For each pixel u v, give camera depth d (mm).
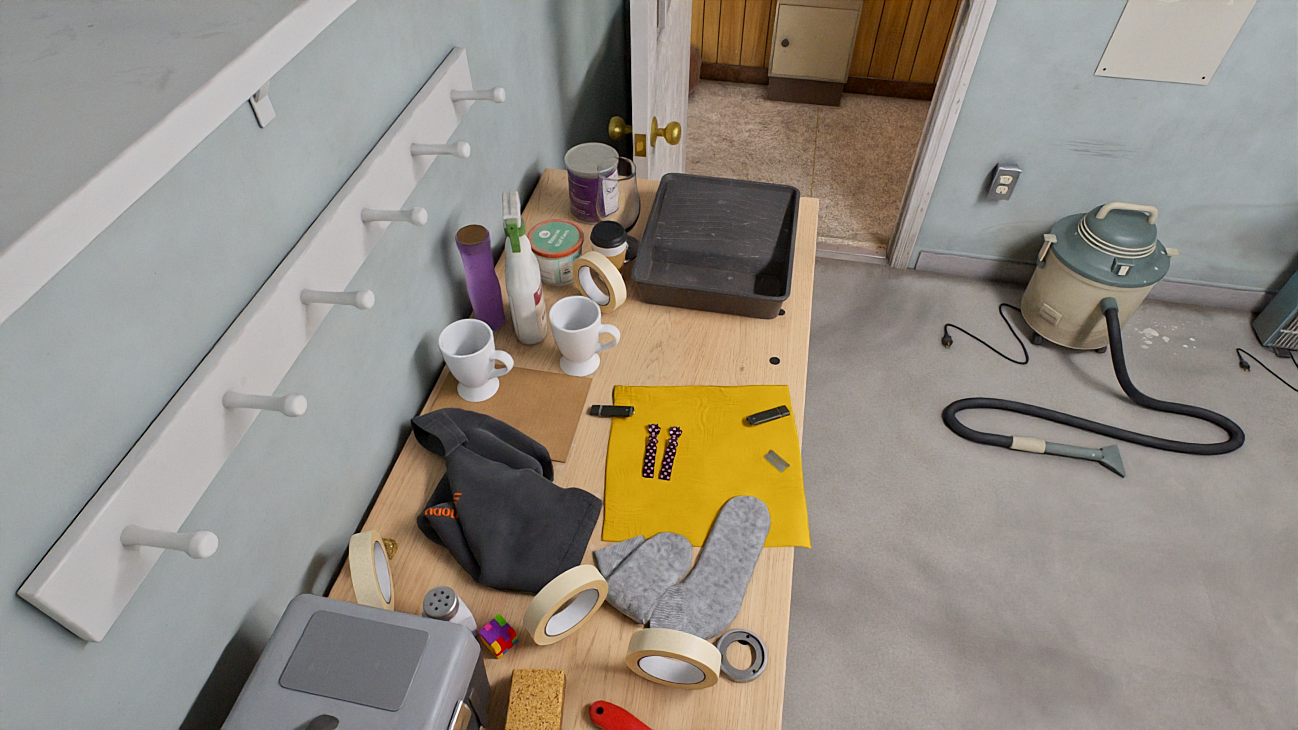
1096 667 1779
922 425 2263
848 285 2686
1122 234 2155
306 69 807
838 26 3236
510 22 1364
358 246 924
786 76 3444
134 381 639
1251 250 2434
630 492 1083
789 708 1718
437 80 1075
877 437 2233
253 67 412
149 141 351
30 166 331
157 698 720
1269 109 2107
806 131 3380
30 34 419
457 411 1168
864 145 3302
